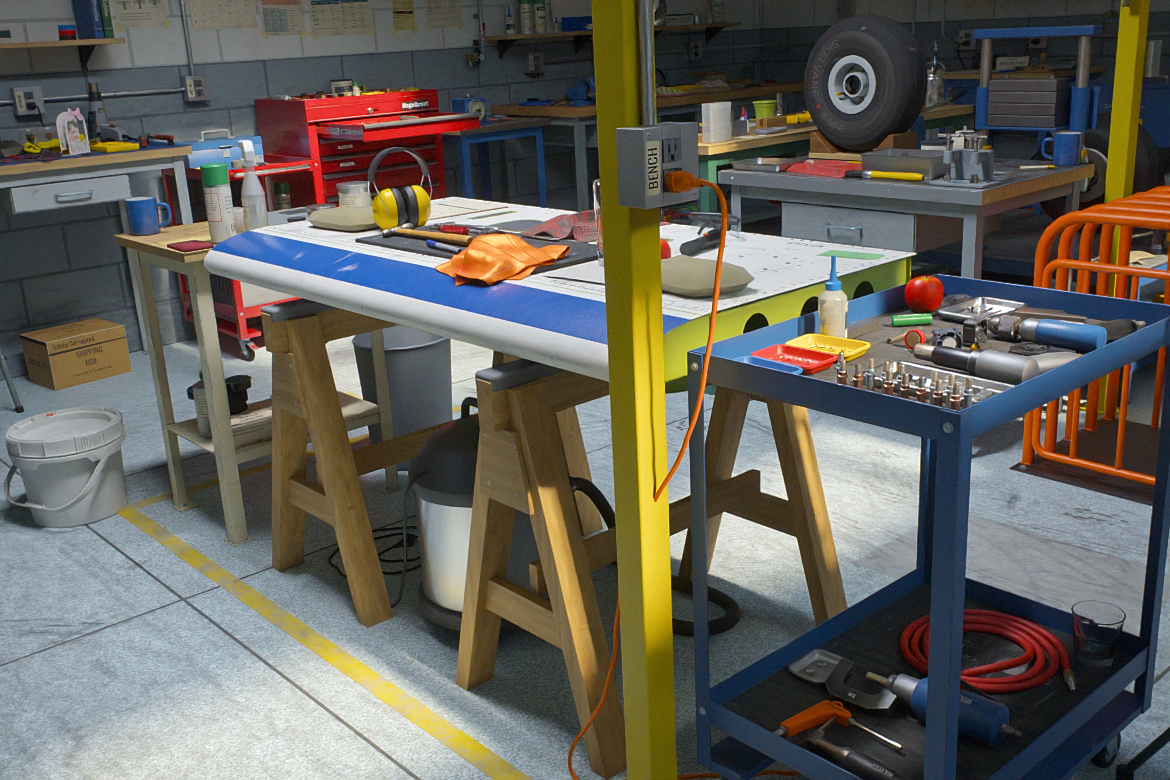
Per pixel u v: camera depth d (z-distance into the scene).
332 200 5.098
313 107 4.969
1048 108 3.806
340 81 5.398
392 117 5.228
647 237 1.626
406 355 3.461
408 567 2.943
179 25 5.017
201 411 3.196
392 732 2.252
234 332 4.873
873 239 3.517
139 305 5.088
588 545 2.245
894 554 2.879
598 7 1.546
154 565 3.030
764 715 1.896
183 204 4.483
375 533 3.154
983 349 1.787
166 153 4.375
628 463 1.721
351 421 3.298
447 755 2.172
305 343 2.599
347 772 2.137
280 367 2.648
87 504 3.297
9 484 3.368
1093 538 2.912
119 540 3.195
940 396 1.463
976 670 1.962
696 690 1.885
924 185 3.318
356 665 2.497
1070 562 2.794
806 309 2.326
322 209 2.857
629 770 1.904
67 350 4.632
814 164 3.740
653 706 1.832
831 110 3.948
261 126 5.276
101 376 4.753
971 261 3.278
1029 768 1.733
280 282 2.553
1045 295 1.977
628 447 1.713
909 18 6.660
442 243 2.509
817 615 2.506
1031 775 1.829
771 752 1.791
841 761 1.736
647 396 1.688
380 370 3.326
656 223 1.633
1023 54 6.214
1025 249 4.119
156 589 2.896
